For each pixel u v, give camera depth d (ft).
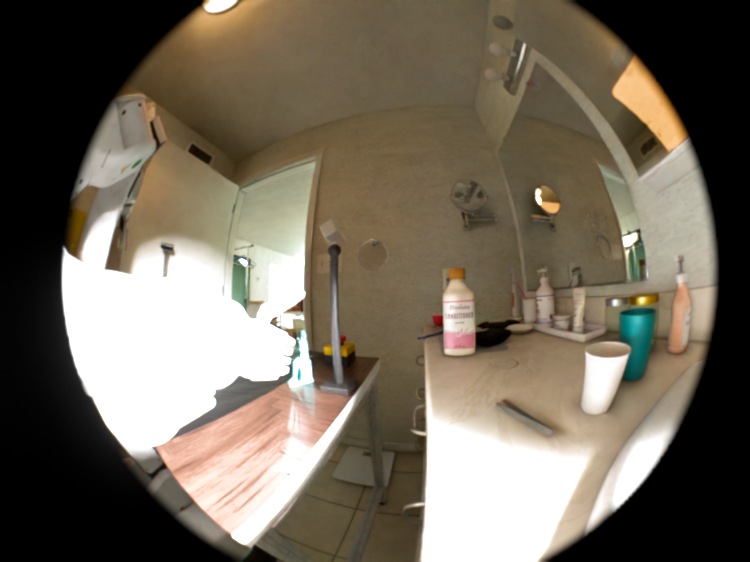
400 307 3.101
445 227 3.146
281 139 4.227
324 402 0.882
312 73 2.328
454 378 0.918
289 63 1.875
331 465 2.163
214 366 0.297
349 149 3.695
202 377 0.247
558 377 0.610
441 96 3.218
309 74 2.334
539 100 1.223
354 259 3.327
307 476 0.376
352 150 3.677
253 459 0.323
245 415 0.576
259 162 4.249
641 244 0.518
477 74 2.351
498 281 2.892
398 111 3.673
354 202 3.475
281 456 0.394
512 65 1.198
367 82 2.839
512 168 2.589
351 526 0.818
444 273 3.038
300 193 7.614
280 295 19.260
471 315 1.297
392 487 1.708
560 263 1.746
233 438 0.384
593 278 1.165
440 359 1.269
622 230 0.722
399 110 3.675
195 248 2.941
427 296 3.055
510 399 0.585
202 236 3.144
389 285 3.174
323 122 3.957
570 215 1.447
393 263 3.209
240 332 0.421
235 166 4.528
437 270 3.081
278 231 11.987
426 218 3.217
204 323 0.280
